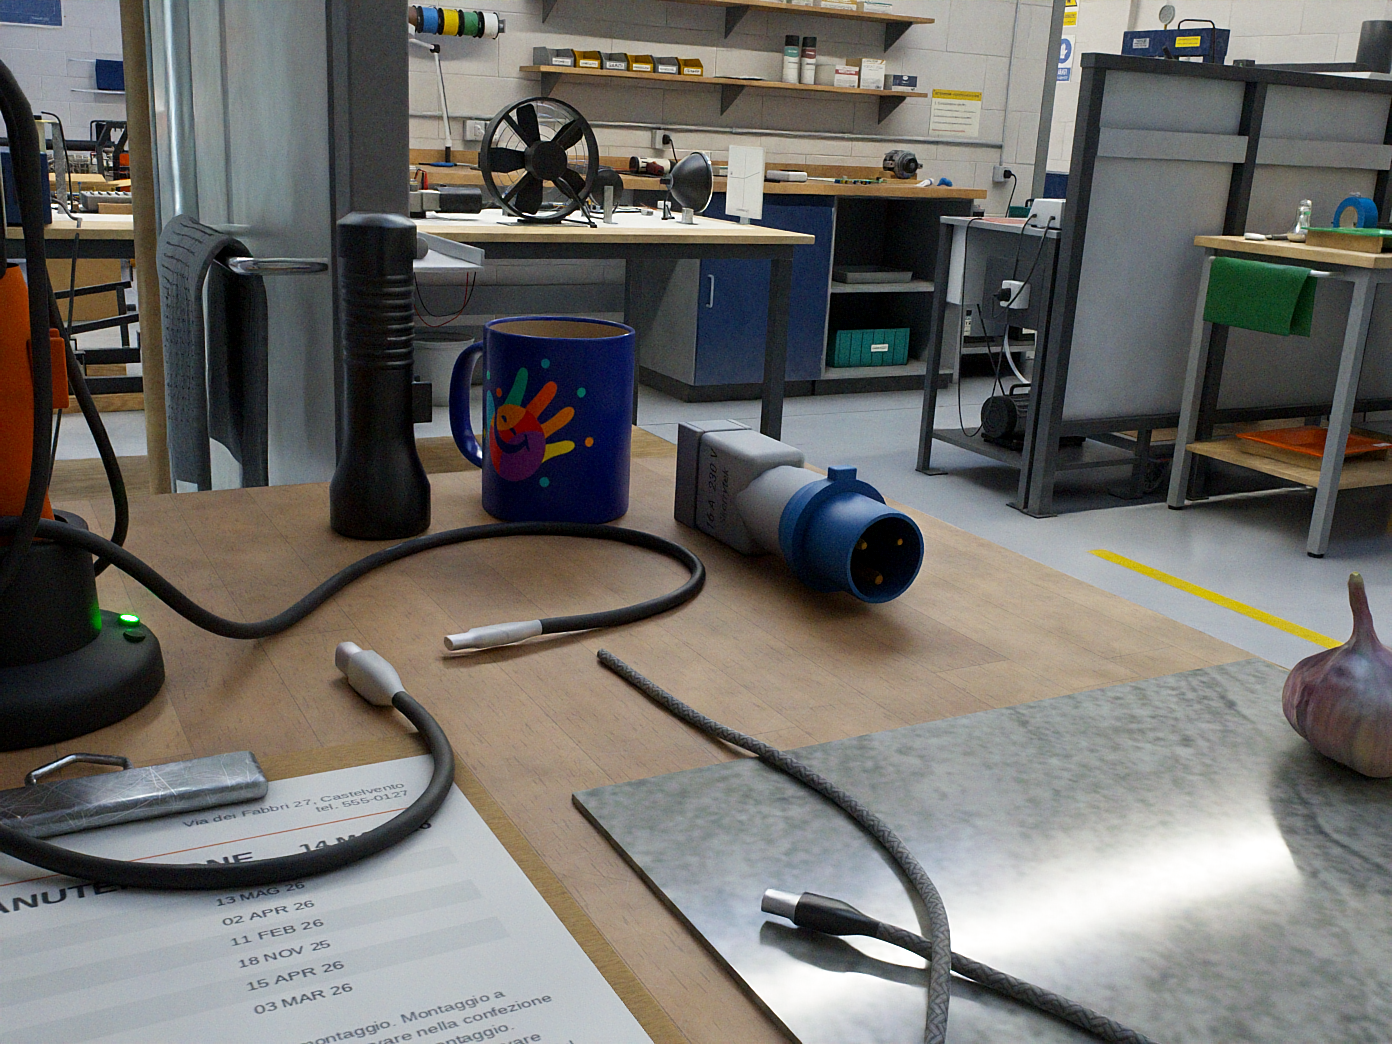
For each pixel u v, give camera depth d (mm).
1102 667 571
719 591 640
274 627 552
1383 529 4301
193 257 983
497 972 341
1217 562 3863
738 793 441
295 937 351
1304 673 485
